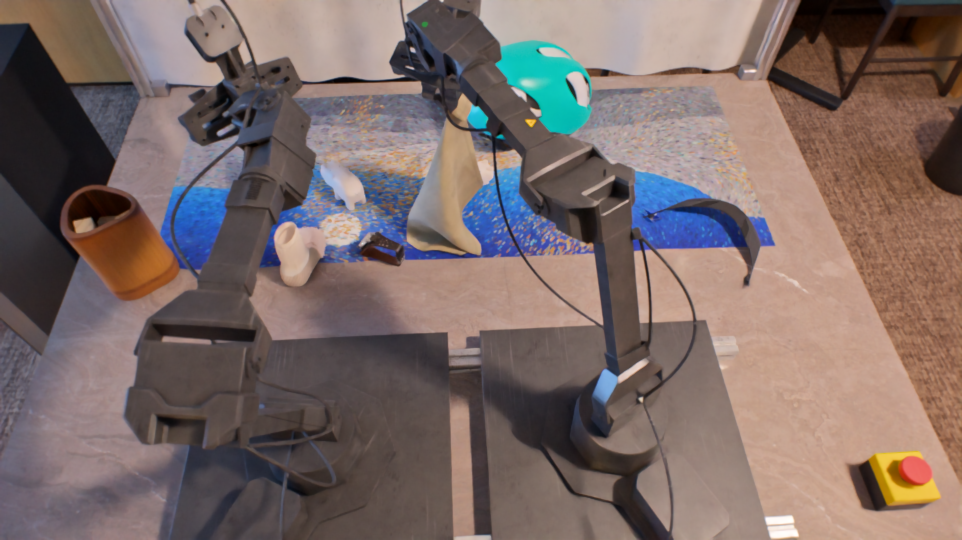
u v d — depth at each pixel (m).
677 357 1.042
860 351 1.097
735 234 1.240
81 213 1.052
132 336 1.087
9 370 1.925
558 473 0.929
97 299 1.129
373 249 1.199
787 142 1.393
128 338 1.085
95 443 0.979
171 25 1.348
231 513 0.836
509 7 1.369
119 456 0.968
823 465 0.981
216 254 0.602
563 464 0.928
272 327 1.103
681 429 0.962
